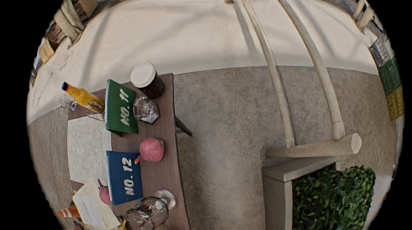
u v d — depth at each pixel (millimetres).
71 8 967
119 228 326
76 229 682
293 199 689
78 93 326
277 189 770
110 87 359
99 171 413
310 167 696
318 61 427
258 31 935
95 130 451
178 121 698
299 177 722
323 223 389
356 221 256
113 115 355
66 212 627
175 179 424
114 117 358
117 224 362
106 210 374
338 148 354
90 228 329
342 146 335
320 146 461
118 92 393
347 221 261
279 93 820
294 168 744
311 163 727
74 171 401
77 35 1461
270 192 886
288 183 678
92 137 444
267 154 1069
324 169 722
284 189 678
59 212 488
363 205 302
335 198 358
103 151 433
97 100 430
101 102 457
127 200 329
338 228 273
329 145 406
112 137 450
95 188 394
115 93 379
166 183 420
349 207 283
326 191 446
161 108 477
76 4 1049
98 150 433
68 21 1036
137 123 460
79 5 1139
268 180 927
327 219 363
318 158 801
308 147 549
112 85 369
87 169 410
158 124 464
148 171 427
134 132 433
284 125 784
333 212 338
